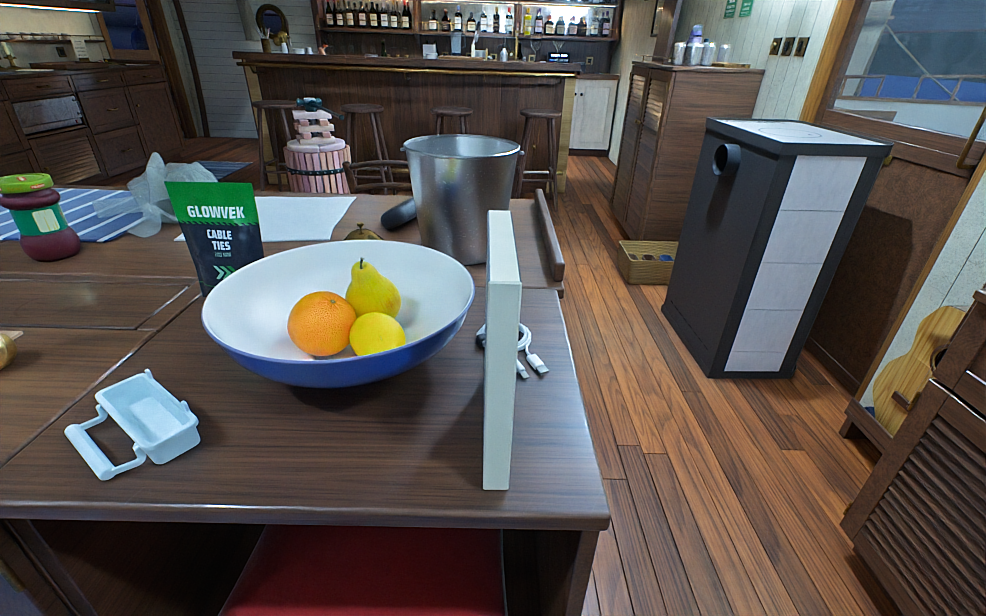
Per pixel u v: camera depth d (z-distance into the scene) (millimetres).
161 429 459
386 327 510
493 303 317
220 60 5957
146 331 610
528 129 3686
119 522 533
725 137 1899
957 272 1463
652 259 2984
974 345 960
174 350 576
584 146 5866
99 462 405
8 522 428
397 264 653
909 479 1103
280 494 401
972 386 962
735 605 1195
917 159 1672
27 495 392
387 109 4006
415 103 3980
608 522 396
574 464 440
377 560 664
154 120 4671
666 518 1411
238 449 442
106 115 4092
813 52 2155
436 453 446
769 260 1755
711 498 1482
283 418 480
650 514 1420
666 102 2617
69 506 387
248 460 431
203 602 698
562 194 4425
